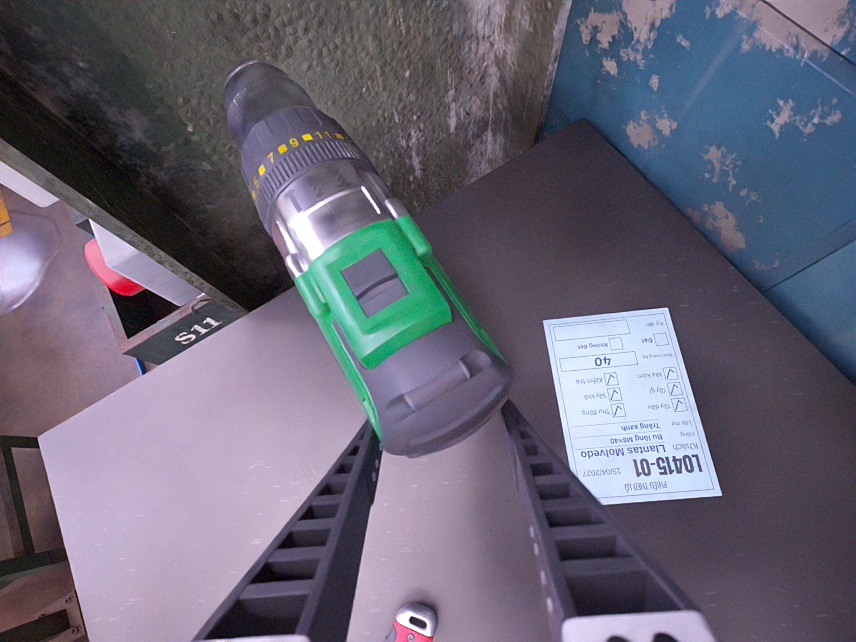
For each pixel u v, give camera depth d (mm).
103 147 376
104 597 334
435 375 139
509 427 156
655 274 378
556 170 423
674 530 313
